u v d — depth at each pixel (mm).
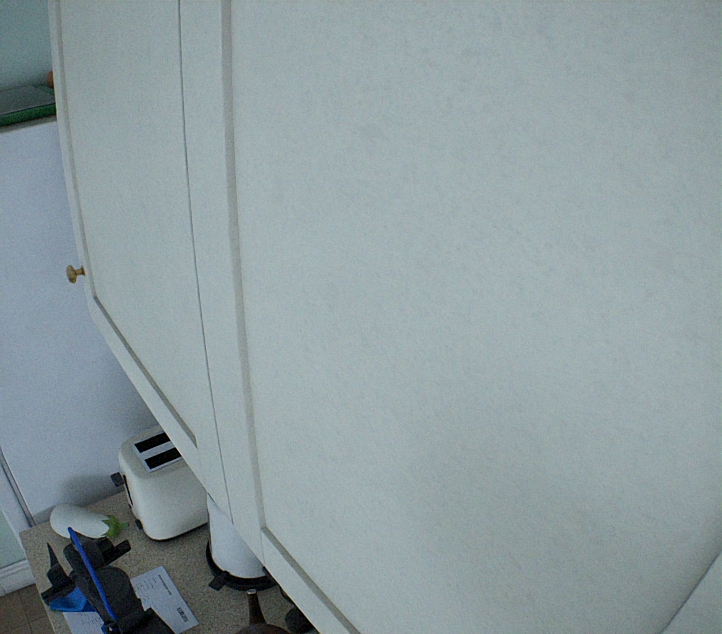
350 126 282
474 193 232
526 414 244
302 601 549
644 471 200
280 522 541
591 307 202
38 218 970
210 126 390
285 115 325
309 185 327
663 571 202
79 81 715
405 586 379
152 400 800
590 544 232
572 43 174
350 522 416
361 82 265
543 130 196
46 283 1031
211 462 641
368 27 249
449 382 280
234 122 377
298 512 493
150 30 437
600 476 219
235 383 494
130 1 482
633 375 195
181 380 665
